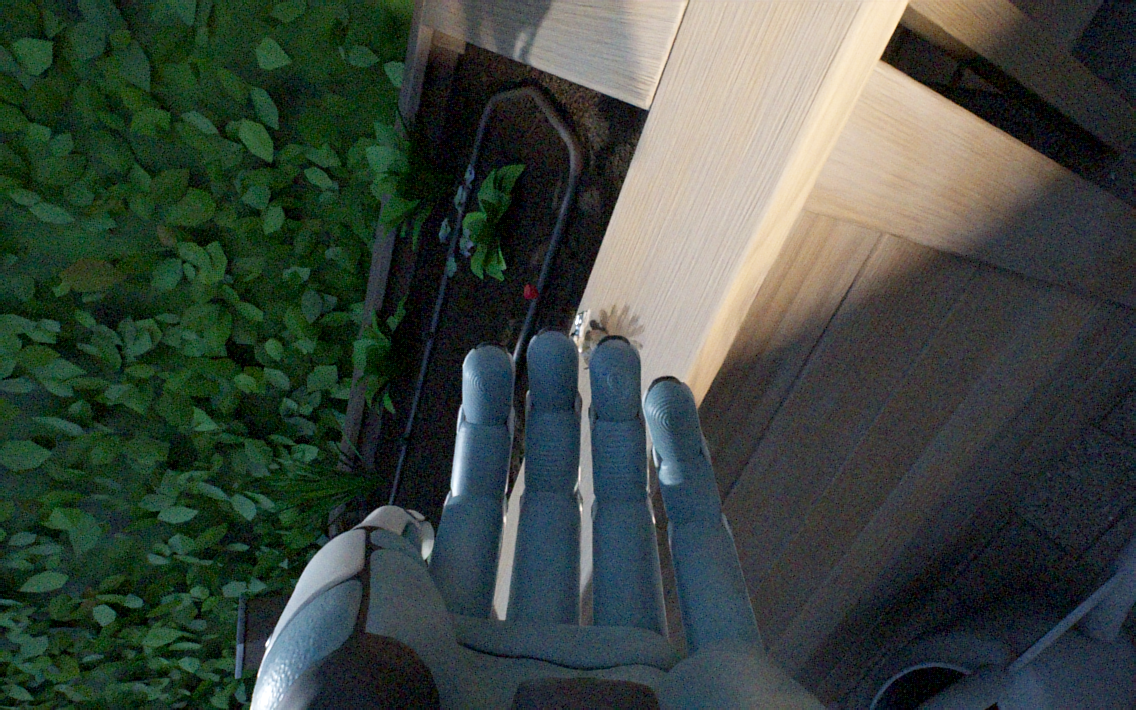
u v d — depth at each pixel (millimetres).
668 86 282
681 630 524
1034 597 716
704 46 261
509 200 562
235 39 814
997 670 587
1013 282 425
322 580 78
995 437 597
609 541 134
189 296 969
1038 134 795
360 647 61
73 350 947
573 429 152
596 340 316
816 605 654
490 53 690
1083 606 535
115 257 899
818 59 207
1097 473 722
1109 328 563
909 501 593
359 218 1011
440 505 768
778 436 403
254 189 920
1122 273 472
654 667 94
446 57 797
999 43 517
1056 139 777
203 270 932
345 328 1132
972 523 743
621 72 319
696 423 127
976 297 413
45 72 750
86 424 985
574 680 60
